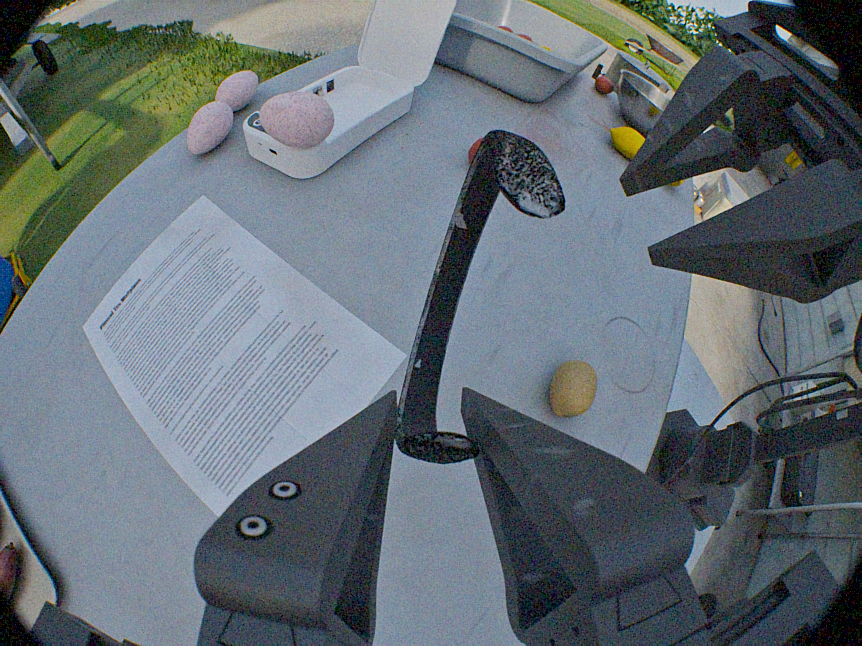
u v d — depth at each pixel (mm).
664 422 479
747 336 1483
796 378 215
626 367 322
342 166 354
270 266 295
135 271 266
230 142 348
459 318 308
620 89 500
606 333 332
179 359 248
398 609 207
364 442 70
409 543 231
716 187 1677
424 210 347
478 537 241
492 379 292
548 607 57
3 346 185
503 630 208
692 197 512
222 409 243
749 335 1493
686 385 528
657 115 455
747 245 58
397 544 230
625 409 304
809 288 54
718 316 1456
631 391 313
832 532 528
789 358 1496
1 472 136
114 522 177
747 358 1411
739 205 59
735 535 979
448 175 374
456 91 460
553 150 439
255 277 289
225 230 301
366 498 60
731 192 1451
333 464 60
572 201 400
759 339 1503
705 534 417
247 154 343
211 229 299
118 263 265
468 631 205
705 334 1373
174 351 250
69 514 160
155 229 288
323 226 320
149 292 263
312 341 277
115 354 234
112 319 244
